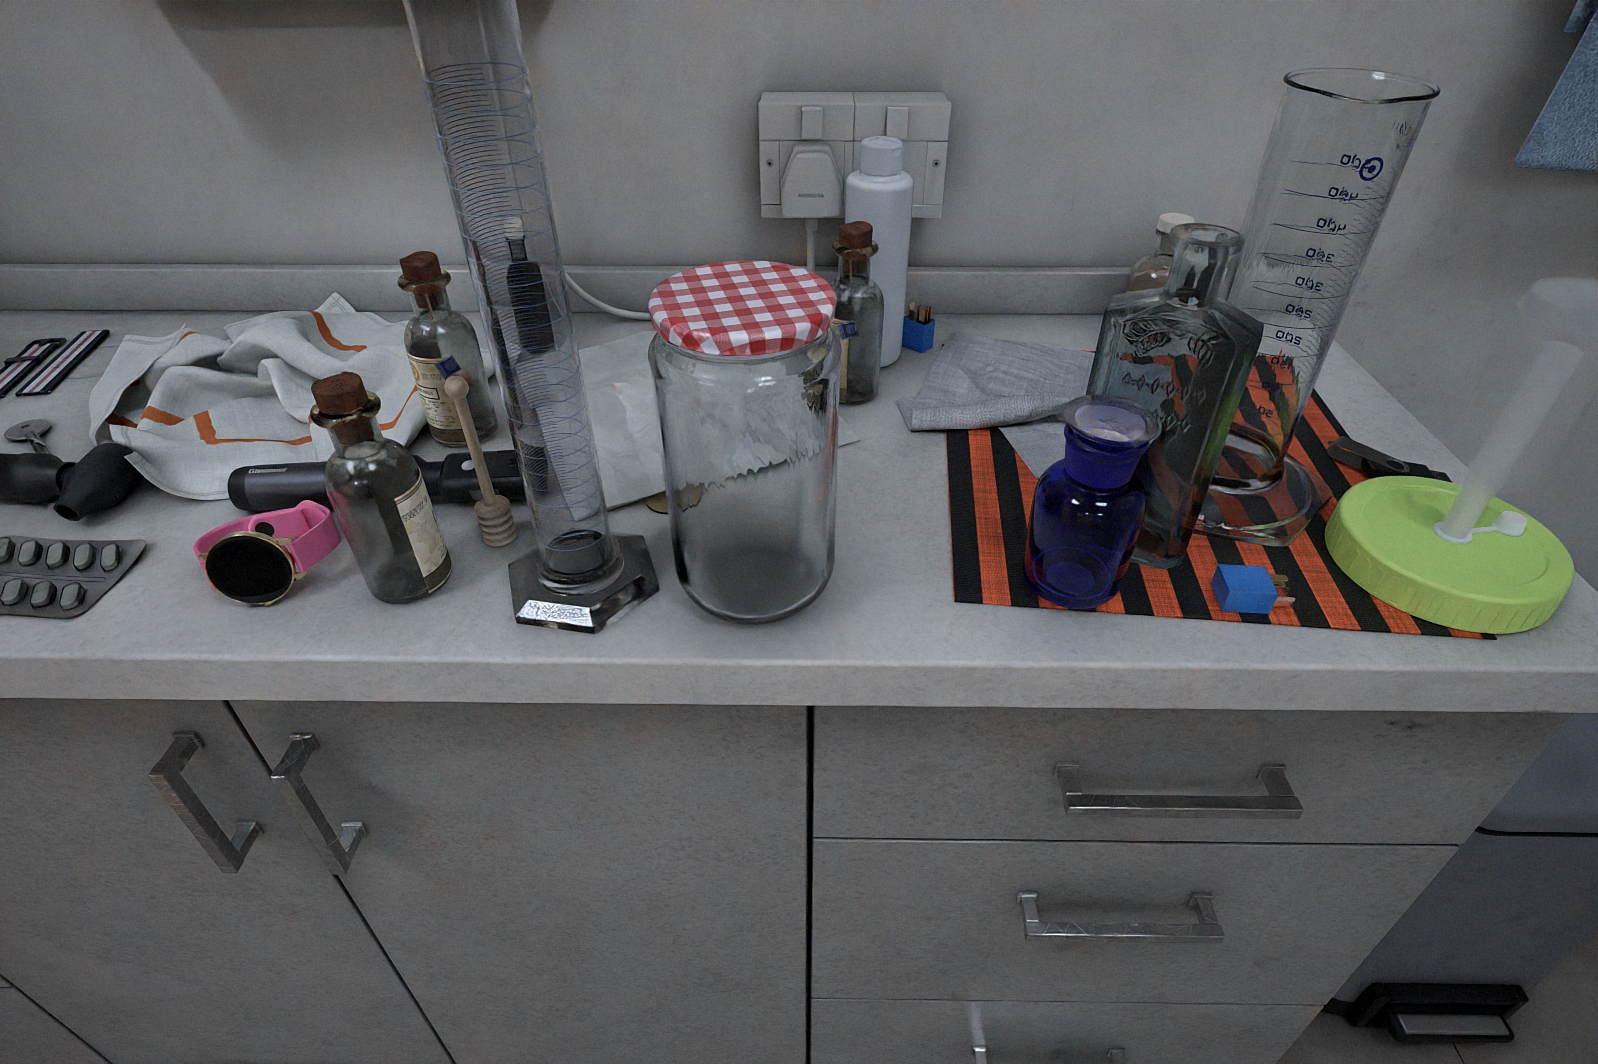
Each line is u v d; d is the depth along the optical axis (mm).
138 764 553
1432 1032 955
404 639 463
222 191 739
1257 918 655
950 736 525
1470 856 814
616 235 758
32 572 506
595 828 592
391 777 558
